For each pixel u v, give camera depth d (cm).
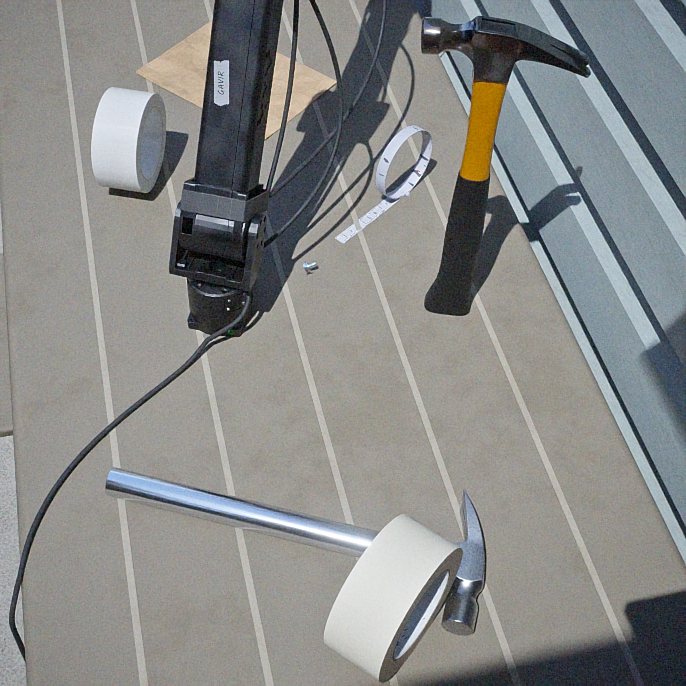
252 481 97.0
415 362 106.4
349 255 115.5
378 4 145.9
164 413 101.4
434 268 114.7
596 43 101.8
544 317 110.9
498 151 136.3
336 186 122.4
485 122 92.2
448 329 109.3
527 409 103.3
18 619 147.4
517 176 127.6
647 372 102.3
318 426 101.1
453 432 101.2
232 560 91.9
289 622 88.5
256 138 98.4
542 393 104.6
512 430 101.6
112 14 142.1
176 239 102.3
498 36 85.5
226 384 103.8
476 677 86.1
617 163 101.6
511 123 126.9
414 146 127.2
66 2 143.5
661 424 101.1
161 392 102.9
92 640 86.8
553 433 101.6
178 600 89.3
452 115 131.3
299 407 102.4
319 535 91.0
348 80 135.0
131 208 118.8
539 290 113.3
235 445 99.4
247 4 93.8
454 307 109.4
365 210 120.0
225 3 94.1
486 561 92.7
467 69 139.1
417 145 127.5
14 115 128.2
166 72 134.4
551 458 99.8
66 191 120.2
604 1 99.0
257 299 111.0
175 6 143.8
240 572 91.2
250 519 91.9
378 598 78.3
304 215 119.2
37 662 85.5
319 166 124.4
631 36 95.1
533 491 97.4
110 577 90.4
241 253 100.6
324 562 92.1
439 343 108.1
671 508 104.0
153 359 105.4
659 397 100.7
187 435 99.9
